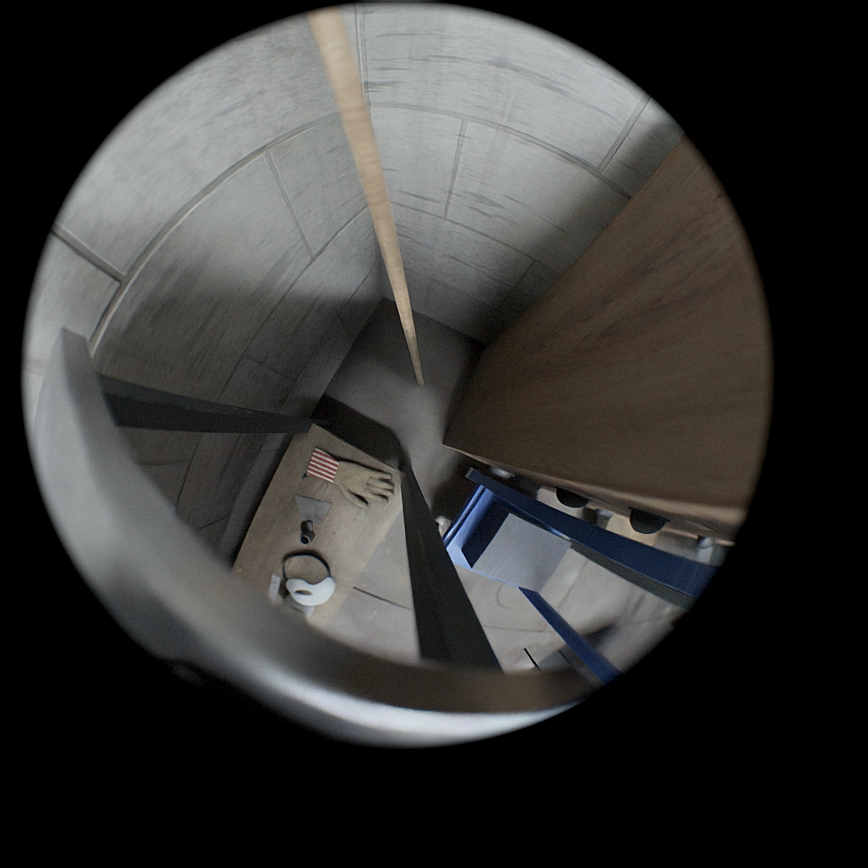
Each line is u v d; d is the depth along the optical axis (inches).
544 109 5.66
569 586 23.51
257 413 14.33
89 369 2.58
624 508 7.49
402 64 5.74
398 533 27.87
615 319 7.34
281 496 21.97
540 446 9.70
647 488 3.32
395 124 10.57
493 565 16.15
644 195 5.31
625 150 4.80
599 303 8.93
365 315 34.40
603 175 7.16
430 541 8.50
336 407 32.76
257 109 4.73
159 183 3.75
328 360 29.43
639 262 6.05
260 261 11.55
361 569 19.85
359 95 3.47
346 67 2.49
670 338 4.06
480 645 2.69
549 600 23.00
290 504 21.77
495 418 17.42
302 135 7.89
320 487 22.49
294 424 19.76
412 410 32.81
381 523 21.54
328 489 22.46
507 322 27.47
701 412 2.45
